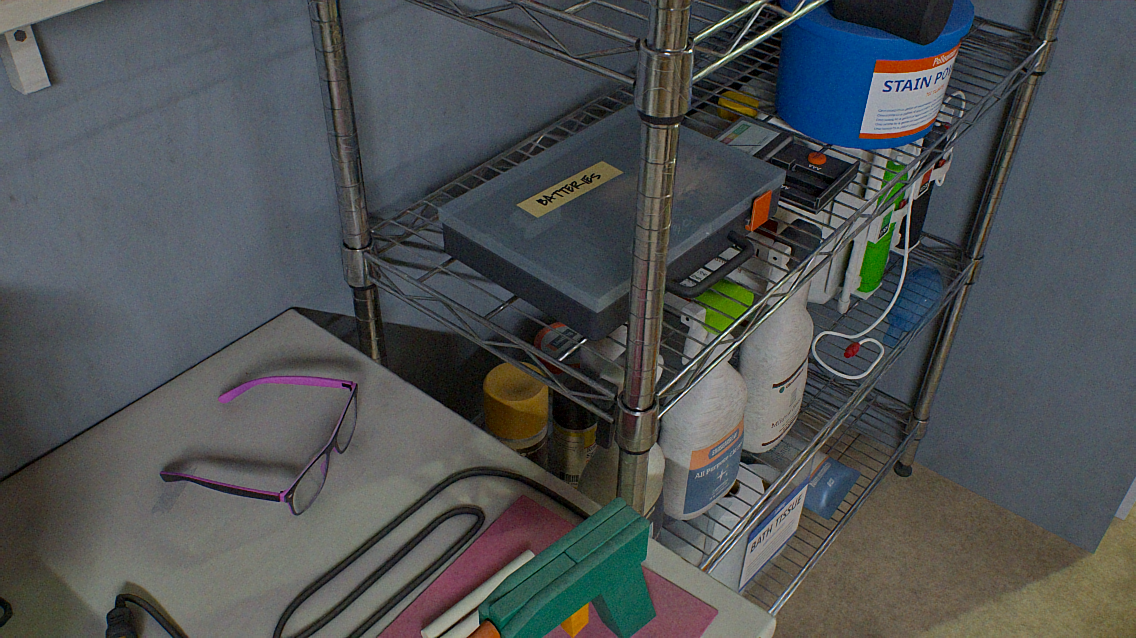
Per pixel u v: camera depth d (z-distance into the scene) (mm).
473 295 1246
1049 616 1624
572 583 613
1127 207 1401
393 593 751
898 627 1605
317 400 904
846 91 1061
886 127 1079
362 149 995
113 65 759
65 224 783
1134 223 1406
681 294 876
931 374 1693
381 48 959
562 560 626
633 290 725
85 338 840
